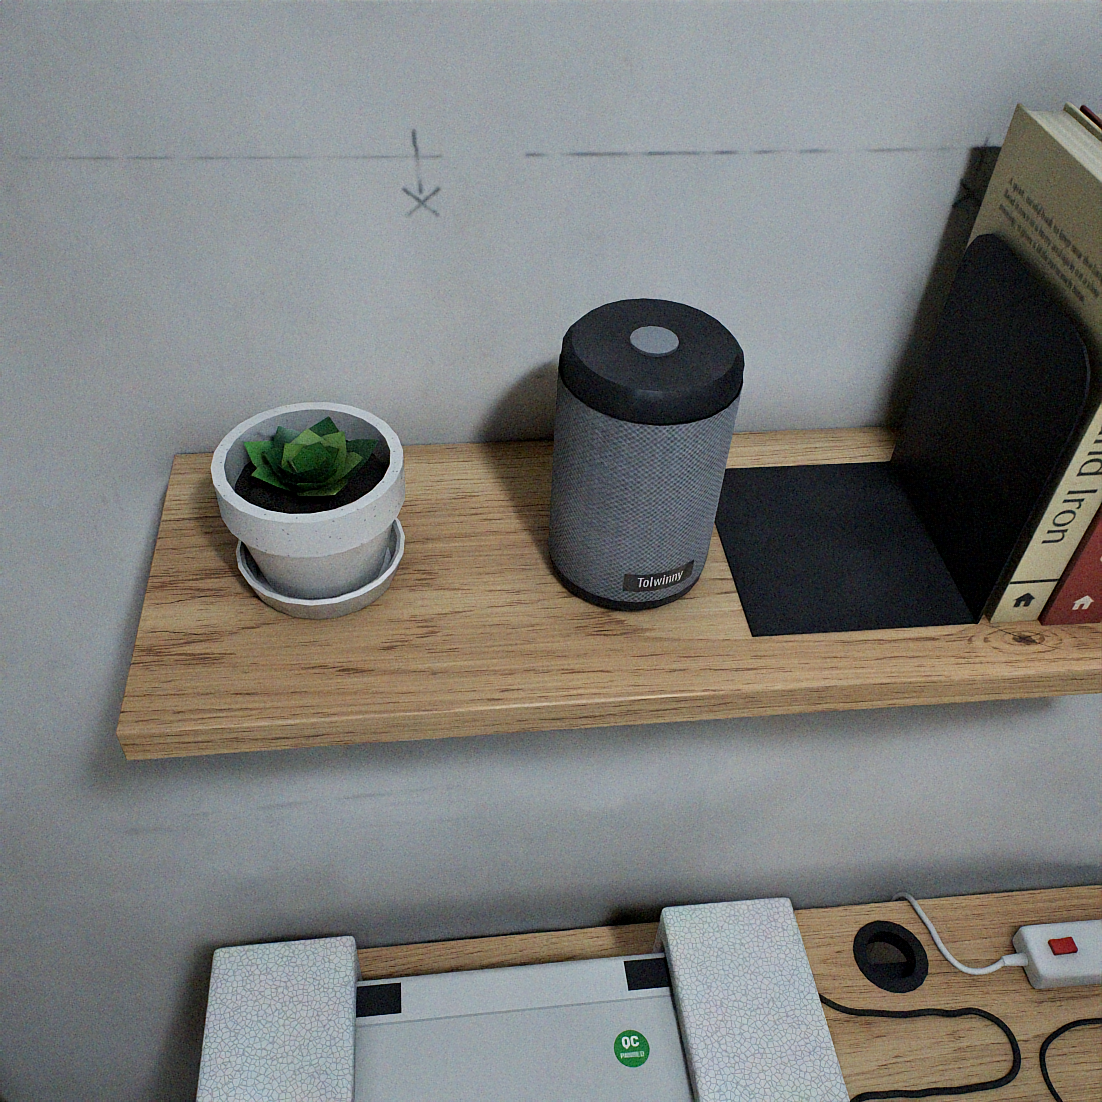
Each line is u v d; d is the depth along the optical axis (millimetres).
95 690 761
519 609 544
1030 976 1018
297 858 953
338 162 511
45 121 483
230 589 545
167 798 865
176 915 999
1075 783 1015
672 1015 838
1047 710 920
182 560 559
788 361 625
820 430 661
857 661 528
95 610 705
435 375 603
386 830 937
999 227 520
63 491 632
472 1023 828
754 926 866
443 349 592
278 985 817
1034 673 529
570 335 479
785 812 994
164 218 521
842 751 930
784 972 840
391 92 491
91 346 566
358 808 907
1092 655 538
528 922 1092
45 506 638
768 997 826
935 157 545
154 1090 1285
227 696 497
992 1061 972
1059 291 476
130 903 974
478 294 570
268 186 515
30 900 950
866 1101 942
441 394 613
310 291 557
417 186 524
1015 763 977
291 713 492
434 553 570
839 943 1044
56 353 567
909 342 625
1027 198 496
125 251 531
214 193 515
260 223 528
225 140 498
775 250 572
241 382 592
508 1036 822
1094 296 452
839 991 1010
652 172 532
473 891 1033
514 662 519
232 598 541
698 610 548
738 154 531
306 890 995
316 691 501
